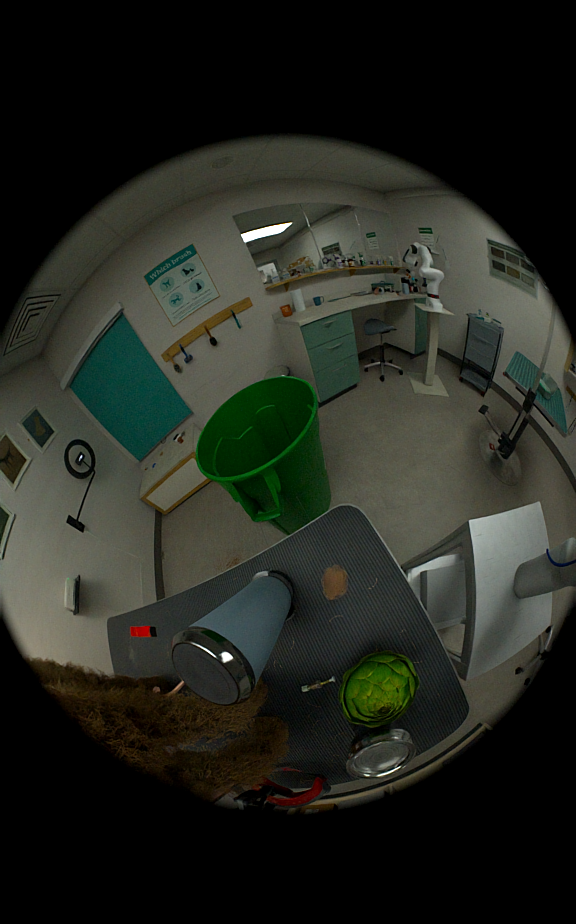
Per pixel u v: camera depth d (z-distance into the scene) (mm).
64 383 652
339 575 285
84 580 567
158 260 589
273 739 87
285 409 1063
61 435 691
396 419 1428
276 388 954
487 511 718
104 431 1305
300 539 358
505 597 128
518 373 297
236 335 1440
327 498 1134
